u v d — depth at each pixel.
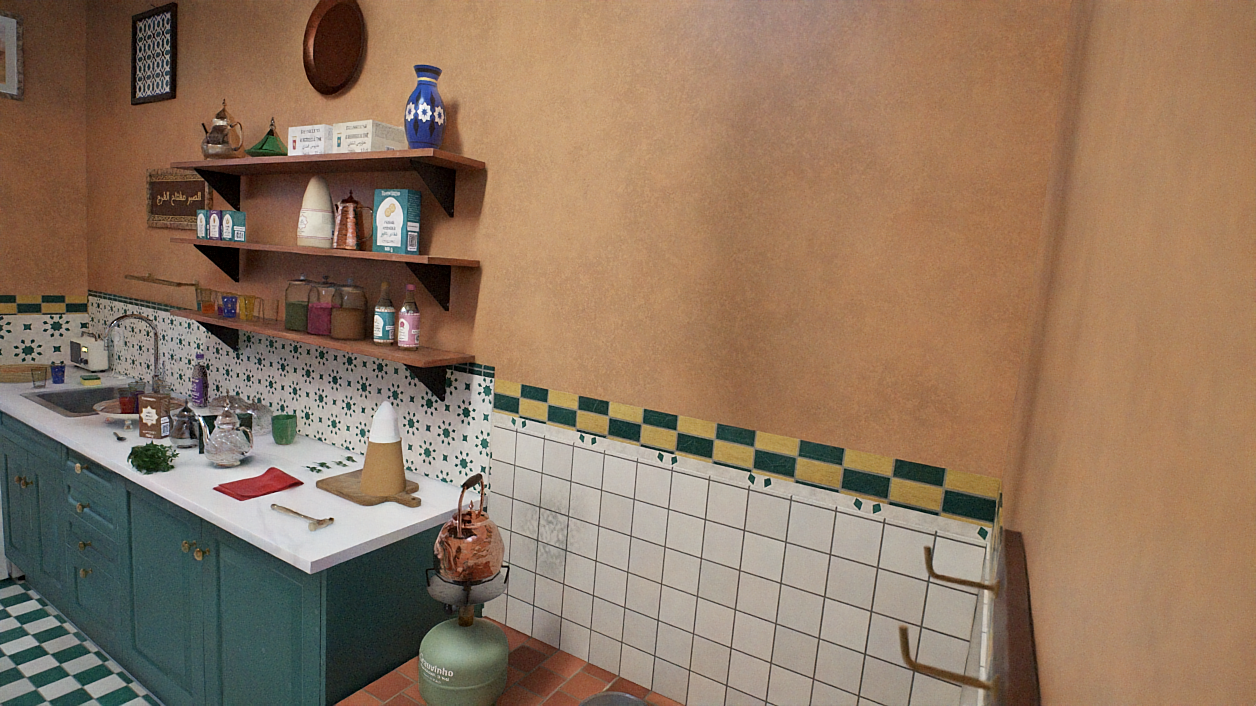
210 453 1.925
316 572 1.472
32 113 3.017
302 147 1.994
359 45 2.075
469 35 1.836
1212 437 0.156
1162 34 0.285
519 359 1.817
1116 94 0.410
